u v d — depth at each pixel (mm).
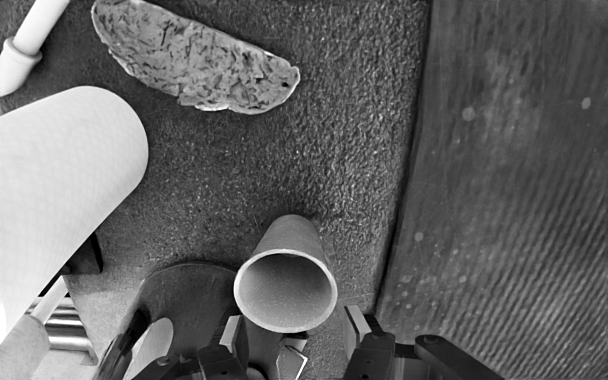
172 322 339
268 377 364
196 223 369
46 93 273
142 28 217
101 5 200
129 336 341
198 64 236
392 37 203
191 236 382
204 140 299
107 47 239
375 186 304
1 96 275
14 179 172
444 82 208
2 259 167
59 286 533
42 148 192
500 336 378
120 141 263
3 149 171
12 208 170
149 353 314
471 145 239
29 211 181
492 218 280
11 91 256
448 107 222
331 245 361
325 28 209
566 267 291
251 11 208
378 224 332
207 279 383
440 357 112
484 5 155
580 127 194
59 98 231
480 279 331
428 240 315
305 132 279
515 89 193
